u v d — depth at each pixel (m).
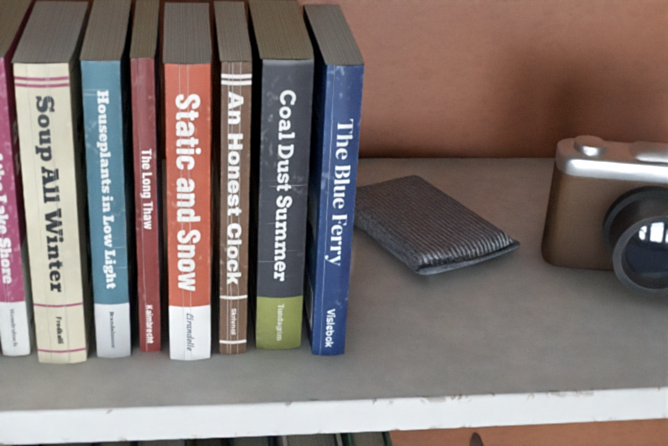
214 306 0.665
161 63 0.822
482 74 0.861
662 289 0.687
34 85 0.526
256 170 0.599
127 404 0.573
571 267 0.732
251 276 0.650
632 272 0.690
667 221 0.665
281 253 0.597
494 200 0.822
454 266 0.707
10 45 0.545
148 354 0.615
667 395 0.615
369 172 0.855
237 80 0.544
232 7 0.625
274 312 0.615
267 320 0.617
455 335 0.651
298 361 0.617
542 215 0.803
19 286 0.587
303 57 0.552
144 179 0.567
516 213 0.804
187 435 0.582
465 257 0.717
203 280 0.591
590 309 0.686
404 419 0.597
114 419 0.571
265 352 0.624
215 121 0.631
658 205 0.681
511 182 0.853
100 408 0.568
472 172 0.866
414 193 0.787
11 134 0.551
